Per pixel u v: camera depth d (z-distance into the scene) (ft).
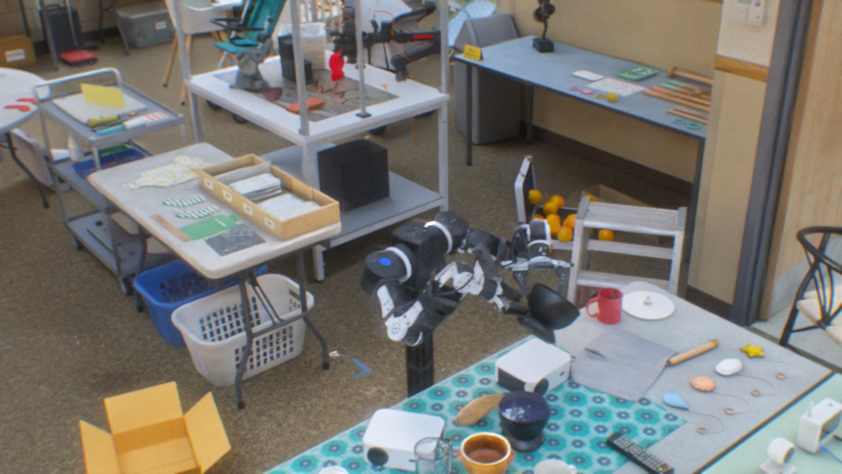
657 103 16.290
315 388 13.220
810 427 8.107
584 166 19.991
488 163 20.254
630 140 19.201
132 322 14.875
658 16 17.668
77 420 12.702
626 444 8.247
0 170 20.523
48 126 22.918
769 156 12.991
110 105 15.519
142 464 11.835
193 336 12.872
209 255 11.705
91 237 16.462
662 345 9.728
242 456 11.974
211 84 16.940
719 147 13.567
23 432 12.501
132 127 14.574
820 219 14.578
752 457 8.173
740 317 14.211
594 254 16.520
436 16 31.535
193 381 13.434
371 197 16.816
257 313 14.972
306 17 25.412
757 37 12.521
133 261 15.642
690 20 17.138
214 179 13.110
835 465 8.059
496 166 20.098
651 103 16.296
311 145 14.676
